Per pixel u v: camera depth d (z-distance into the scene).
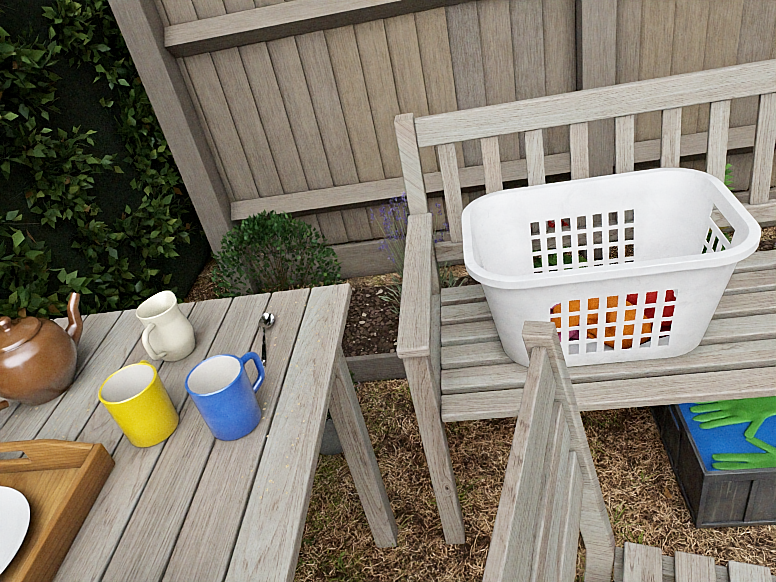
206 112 2.154
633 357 1.211
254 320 1.080
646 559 0.882
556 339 0.706
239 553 0.697
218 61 2.046
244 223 1.972
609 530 0.882
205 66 2.054
